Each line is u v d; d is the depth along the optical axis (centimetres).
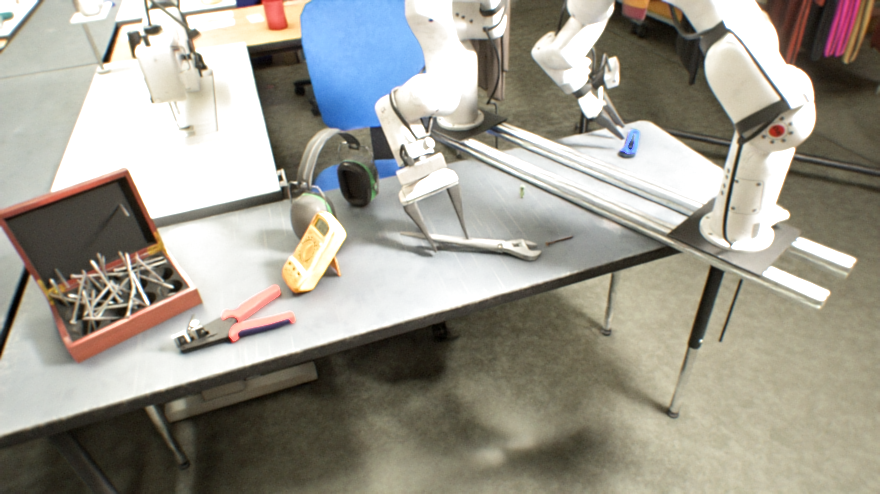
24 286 117.7
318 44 186.1
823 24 207.3
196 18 263.1
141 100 183.7
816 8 215.9
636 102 340.0
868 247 224.1
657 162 139.2
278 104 367.5
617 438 164.0
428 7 102.9
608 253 112.7
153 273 107.6
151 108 178.0
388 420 173.2
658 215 121.8
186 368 95.1
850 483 149.8
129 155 153.4
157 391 91.8
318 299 106.8
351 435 169.7
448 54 112.6
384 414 175.0
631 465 157.2
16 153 162.8
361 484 157.2
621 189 130.6
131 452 169.3
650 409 171.1
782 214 107.6
